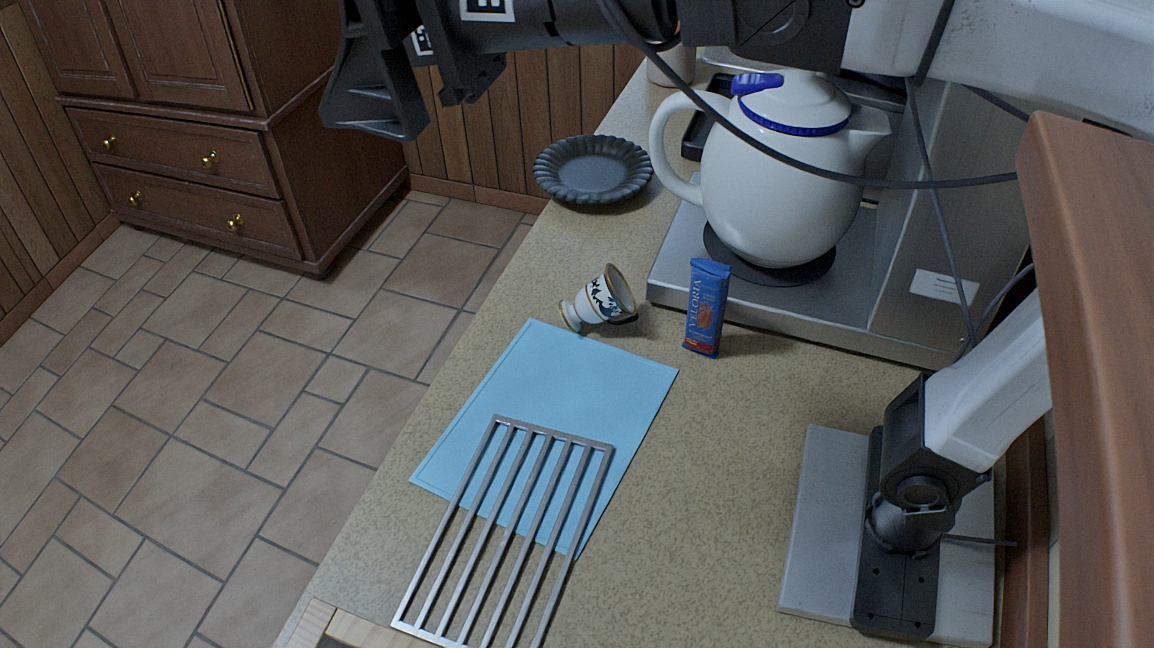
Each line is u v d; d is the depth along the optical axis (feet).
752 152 2.119
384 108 1.218
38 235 6.782
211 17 4.882
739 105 2.165
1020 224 1.773
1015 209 1.750
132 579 4.748
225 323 6.702
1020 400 1.278
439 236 7.514
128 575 4.769
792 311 2.331
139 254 7.547
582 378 2.322
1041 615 1.500
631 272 2.679
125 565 4.836
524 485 2.048
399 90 1.121
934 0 0.838
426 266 7.184
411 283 7.014
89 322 6.774
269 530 5.114
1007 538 1.808
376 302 6.842
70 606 4.532
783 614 1.743
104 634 4.399
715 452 2.113
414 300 6.844
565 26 1.054
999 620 1.659
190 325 6.697
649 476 2.064
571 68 6.289
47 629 4.374
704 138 3.296
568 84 6.420
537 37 1.092
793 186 2.099
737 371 2.329
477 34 1.111
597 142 3.177
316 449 5.651
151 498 5.281
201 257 7.443
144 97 5.834
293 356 6.375
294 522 5.168
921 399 1.507
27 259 6.697
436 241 7.456
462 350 2.431
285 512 5.229
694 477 2.055
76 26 5.490
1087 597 0.311
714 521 1.951
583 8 1.018
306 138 6.110
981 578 1.707
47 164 6.683
